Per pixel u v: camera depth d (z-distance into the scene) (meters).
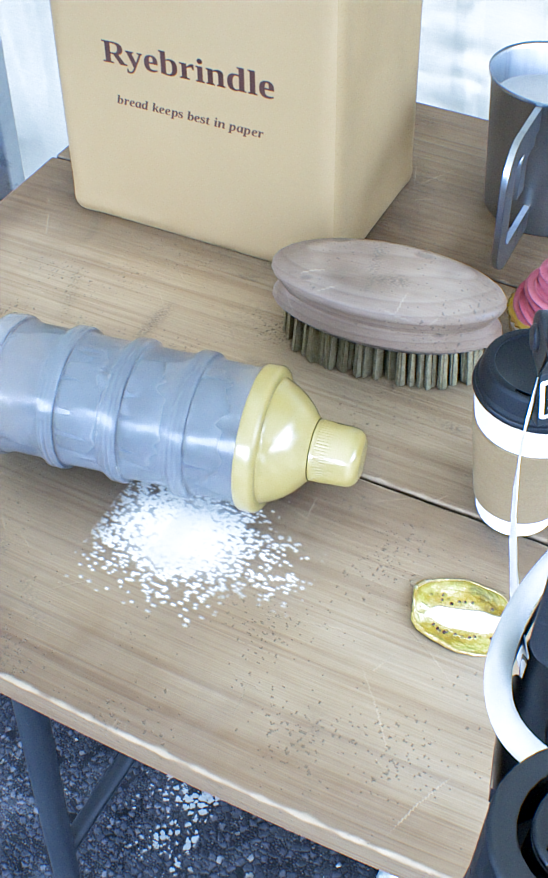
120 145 0.771
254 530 0.619
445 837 0.493
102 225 0.814
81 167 0.801
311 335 0.697
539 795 0.244
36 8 1.173
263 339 0.725
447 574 0.596
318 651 0.564
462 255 0.783
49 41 1.194
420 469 0.647
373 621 0.576
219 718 0.539
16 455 0.659
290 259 0.680
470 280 0.660
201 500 0.633
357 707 0.542
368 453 0.656
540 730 0.318
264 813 0.518
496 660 0.318
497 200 0.800
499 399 0.540
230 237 0.781
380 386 0.694
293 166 0.716
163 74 0.713
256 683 0.552
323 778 0.515
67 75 0.749
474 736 0.529
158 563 0.604
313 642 0.568
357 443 0.586
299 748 0.527
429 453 0.656
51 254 0.791
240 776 0.517
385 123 0.758
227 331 0.731
